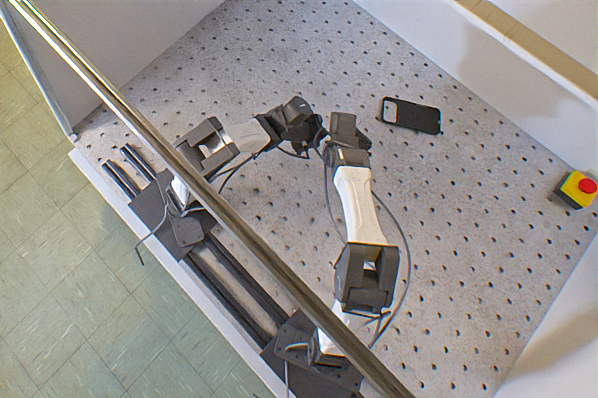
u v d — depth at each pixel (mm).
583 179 1397
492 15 722
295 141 1328
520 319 1309
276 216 1426
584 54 1245
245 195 1453
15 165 2373
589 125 1359
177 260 1339
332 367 1158
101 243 2214
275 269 582
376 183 1469
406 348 1278
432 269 1363
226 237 1400
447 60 1600
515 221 1421
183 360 2012
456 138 1532
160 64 1646
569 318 1219
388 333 1294
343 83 1616
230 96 1595
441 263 1370
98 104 1569
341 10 1743
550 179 1476
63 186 2328
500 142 1527
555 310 1291
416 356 1270
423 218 1424
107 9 1229
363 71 1636
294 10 1742
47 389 1967
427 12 1539
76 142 1525
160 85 1612
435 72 1634
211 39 1689
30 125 2464
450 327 1300
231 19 1725
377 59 1656
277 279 578
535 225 1416
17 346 2034
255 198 1449
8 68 2605
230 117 1562
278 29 1707
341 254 986
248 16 1731
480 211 1434
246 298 1330
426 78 1624
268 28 1709
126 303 2106
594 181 1462
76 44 1233
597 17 1166
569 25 1228
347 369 1218
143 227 1415
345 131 1178
